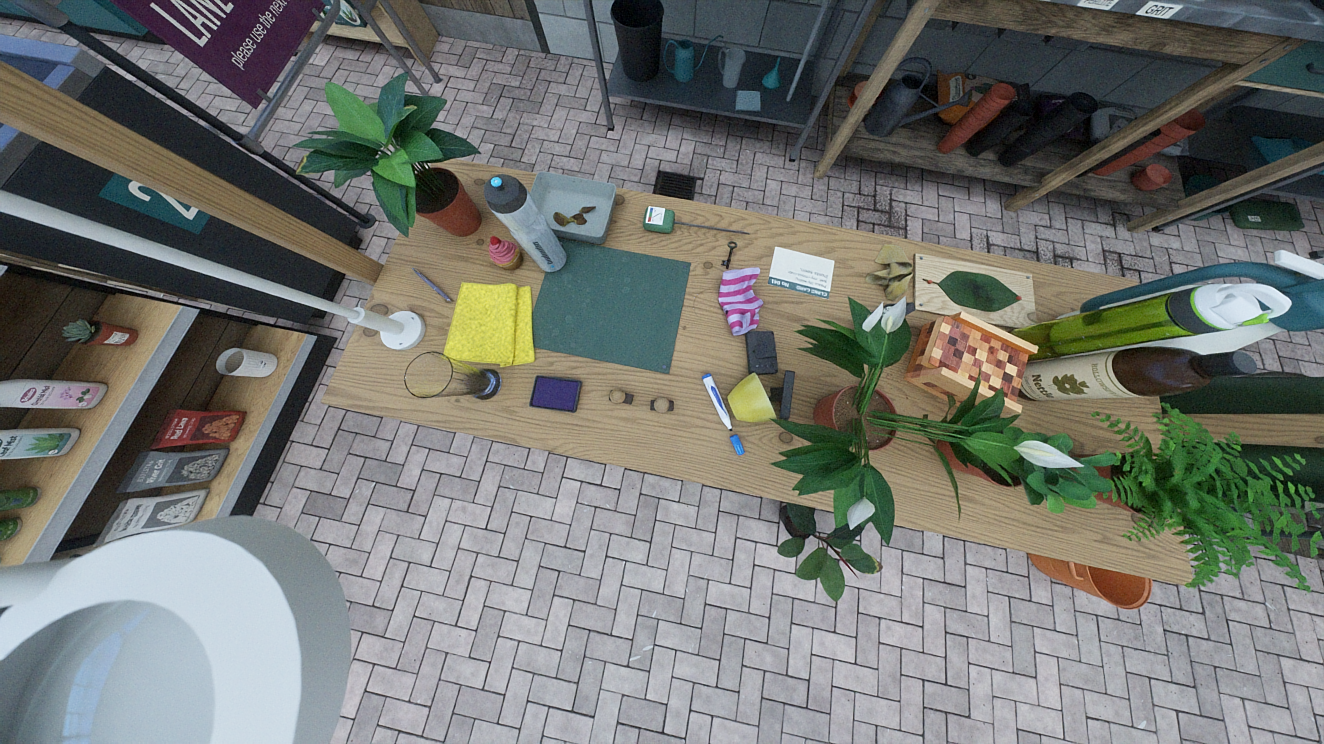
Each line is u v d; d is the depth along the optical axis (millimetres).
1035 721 1209
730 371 596
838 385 592
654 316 618
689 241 663
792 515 1114
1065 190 1603
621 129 1882
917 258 651
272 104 1259
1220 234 1751
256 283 381
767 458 558
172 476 1134
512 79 1969
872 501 382
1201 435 457
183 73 1951
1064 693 1231
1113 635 1280
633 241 662
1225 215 1782
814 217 1749
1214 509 402
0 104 277
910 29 1113
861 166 1837
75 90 845
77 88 847
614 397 516
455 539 1339
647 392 585
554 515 1366
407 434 1441
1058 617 1293
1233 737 1203
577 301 624
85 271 1128
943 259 651
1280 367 1566
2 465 910
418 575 1305
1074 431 576
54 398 883
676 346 607
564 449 558
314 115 1883
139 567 139
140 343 1003
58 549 1031
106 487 1113
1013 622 1290
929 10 1058
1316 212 1793
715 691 1220
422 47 1954
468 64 1995
